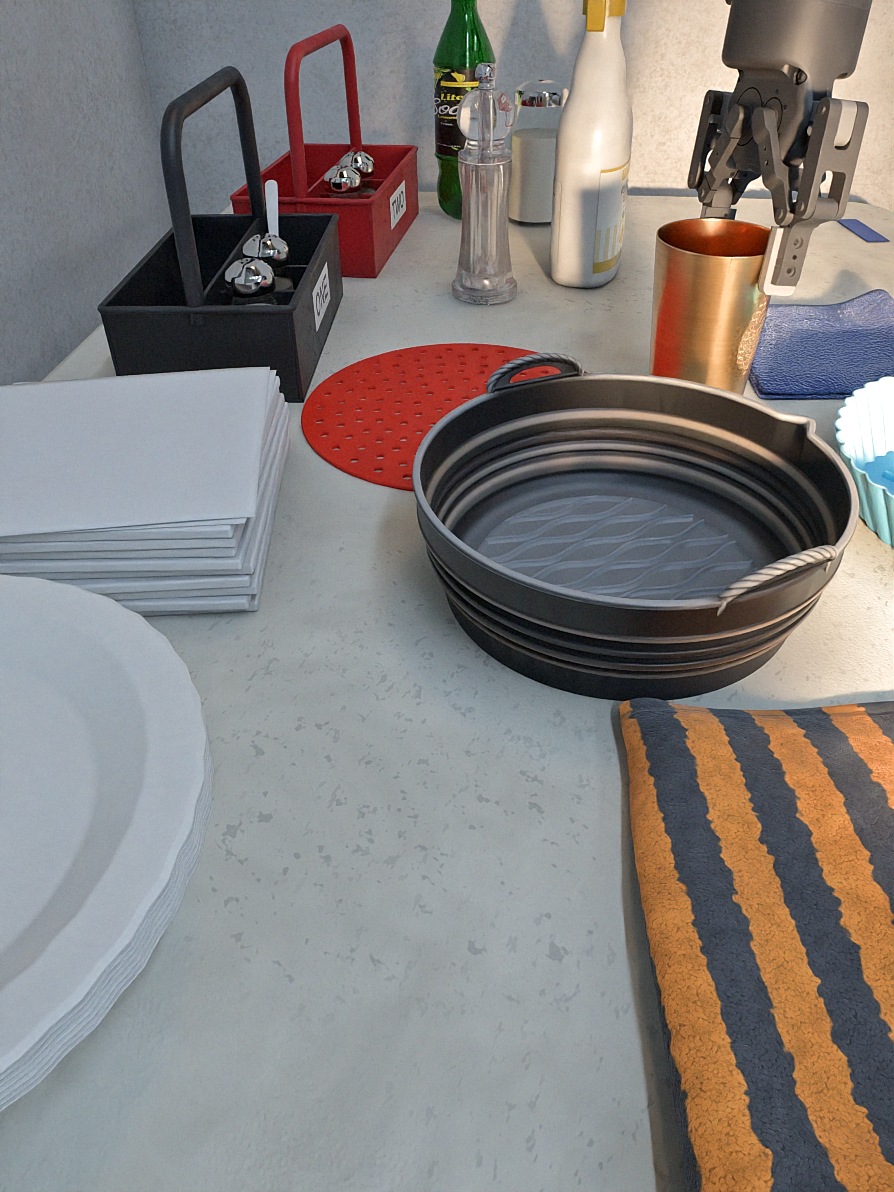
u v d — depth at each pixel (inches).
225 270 25.36
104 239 40.32
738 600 13.56
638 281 31.66
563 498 20.35
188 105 21.42
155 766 10.79
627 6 39.38
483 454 19.50
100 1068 10.72
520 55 41.07
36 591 13.48
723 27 39.47
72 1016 8.56
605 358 26.56
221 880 12.79
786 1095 9.52
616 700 15.49
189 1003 11.36
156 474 17.43
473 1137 10.09
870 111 40.88
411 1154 9.95
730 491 19.49
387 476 21.23
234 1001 11.38
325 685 15.90
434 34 40.89
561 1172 9.79
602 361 26.39
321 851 13.17
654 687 15.09
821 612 17.28
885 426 21.73
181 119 20.94
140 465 17.71
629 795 13.90
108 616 12.99
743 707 15.33
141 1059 10.81
